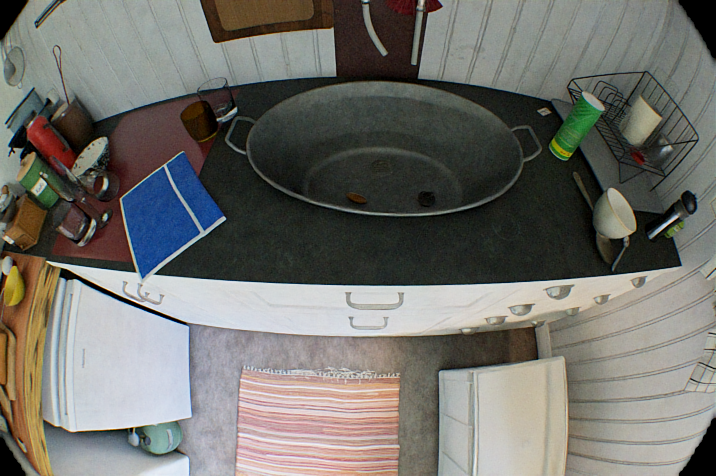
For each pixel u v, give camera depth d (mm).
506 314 749
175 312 963
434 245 441
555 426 634
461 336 1208
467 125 641
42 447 212
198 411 1032
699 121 249
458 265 423
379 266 425
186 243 447
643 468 268
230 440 977
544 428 638
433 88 624
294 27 535
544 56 543
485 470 597
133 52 518
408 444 981
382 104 683
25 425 194
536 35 494
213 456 928
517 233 449
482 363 1139
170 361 966
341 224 462
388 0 467
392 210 691
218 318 911
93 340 568
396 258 431
